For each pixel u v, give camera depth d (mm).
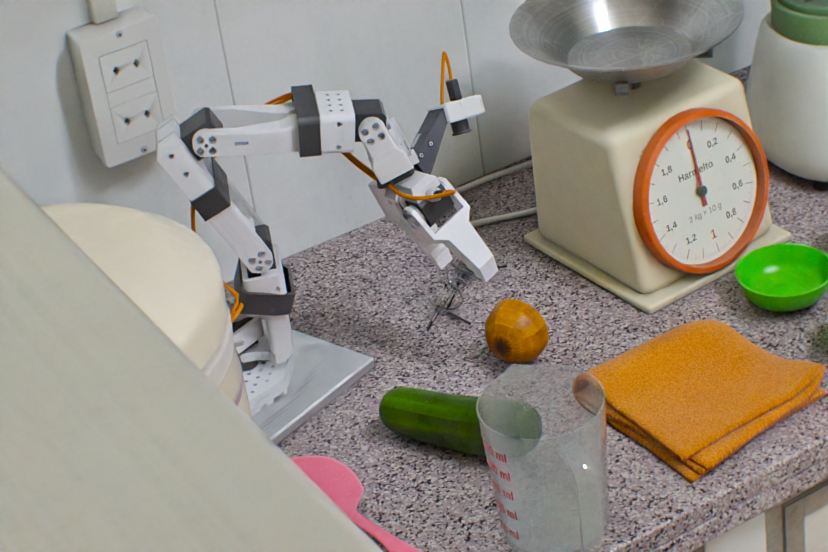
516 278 1917
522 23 1861
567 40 1880
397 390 1715
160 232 1523
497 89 2062
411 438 1714
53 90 1810
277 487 274
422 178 1721
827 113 1933
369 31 1958
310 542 263
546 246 1942
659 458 1657
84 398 298
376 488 1674
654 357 1732
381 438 1732
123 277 1466
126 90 1806
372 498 1664
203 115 1686
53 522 274
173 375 300
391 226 2029
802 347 1760
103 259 1488
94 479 281
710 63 2195
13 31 1768
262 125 1681
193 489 276
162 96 1827
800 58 1934
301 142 1677
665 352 1737
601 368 1719
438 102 2031
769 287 1834
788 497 1652
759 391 1687
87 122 1835
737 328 1798
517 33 1839
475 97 1751
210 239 1956
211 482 277
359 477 1690
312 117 1671
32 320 319
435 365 1813
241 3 1874
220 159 1928
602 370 1716
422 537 1613
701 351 1742
